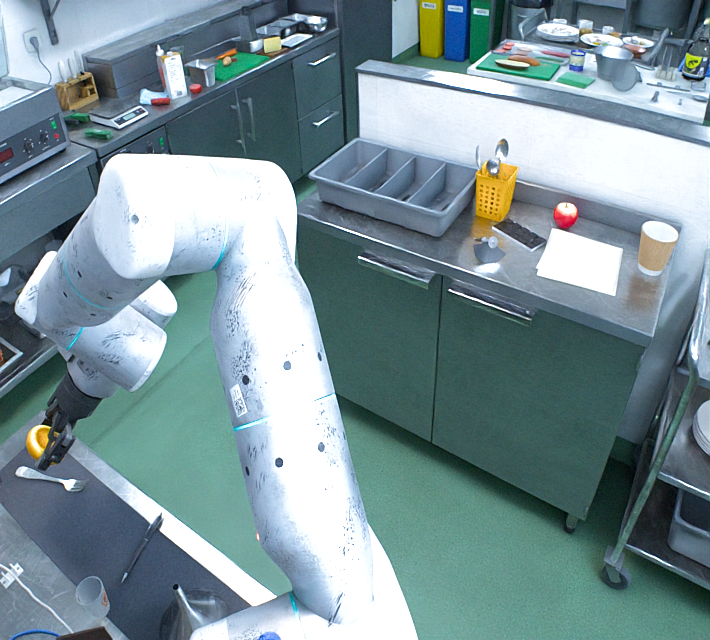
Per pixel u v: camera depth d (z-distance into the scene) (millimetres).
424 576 1887
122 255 472
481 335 1690
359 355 2089
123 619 913
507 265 1599
